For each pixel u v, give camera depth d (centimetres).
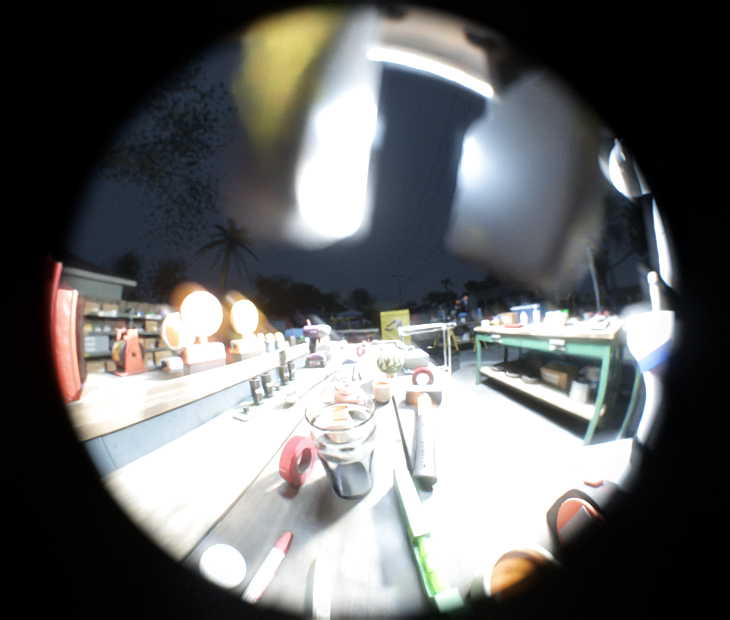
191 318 33.0
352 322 2132.8
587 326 34.2
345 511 8.3
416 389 35.1
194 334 34.0
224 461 11.6
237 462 12.5
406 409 31.9
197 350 32.8
